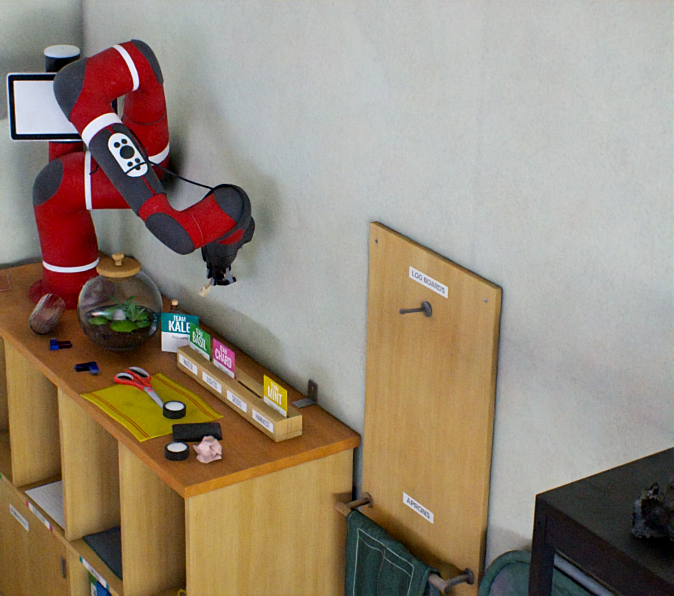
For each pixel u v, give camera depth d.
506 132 2.933
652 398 2.754
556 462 3.001
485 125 2.979
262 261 3.743
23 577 4.257
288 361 3.735
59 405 3.824
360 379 3.498
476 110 2.991
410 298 3.252
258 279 3.774
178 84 3.906
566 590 2.960
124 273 3.789
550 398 2.979
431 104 3.100
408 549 3.439
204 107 3.824
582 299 2.852
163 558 3.739
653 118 2.622
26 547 4.194
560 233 2.866
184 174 3.971
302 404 3.654
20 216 4.361
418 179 3.182
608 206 2.750
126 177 3.509
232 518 3.419
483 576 3.132
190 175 3.946
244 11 3.592
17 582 4.303
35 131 3.992
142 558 3.706
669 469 2.388
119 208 3.995
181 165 3.974
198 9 3.757
